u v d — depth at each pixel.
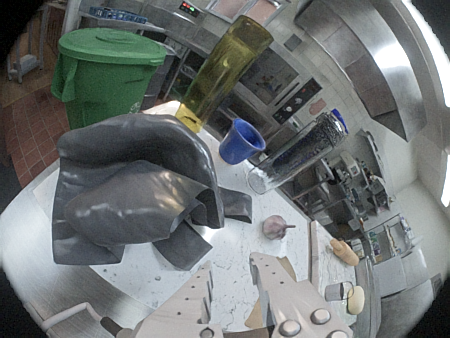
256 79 1.656
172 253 0.131
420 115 0.451
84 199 0.077
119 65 0.399
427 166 0.817
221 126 1.900
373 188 1.732
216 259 0.175
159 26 1.025
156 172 0.129
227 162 0.295
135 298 0.087
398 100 0.560
